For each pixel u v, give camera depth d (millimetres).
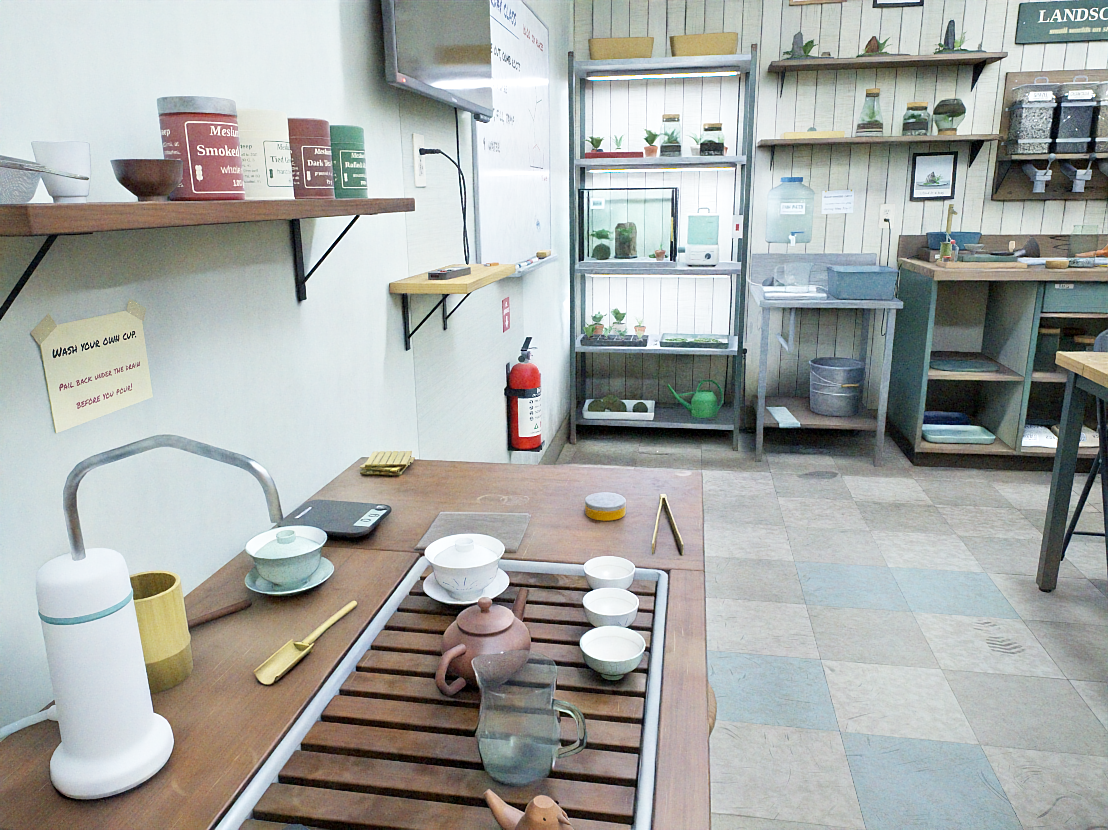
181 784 656
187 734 718
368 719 751
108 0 858
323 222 1370
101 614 620
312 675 804
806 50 3738
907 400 3747
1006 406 3643
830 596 2508
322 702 768
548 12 3328
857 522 3065
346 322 1474
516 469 1400
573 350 3939
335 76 1398
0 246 734
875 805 1653
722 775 1744
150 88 928
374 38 1560
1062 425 2400
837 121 3882
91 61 836
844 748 1825
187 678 802
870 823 1606
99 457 600
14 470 757
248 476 1161
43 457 790
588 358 4389
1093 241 3801
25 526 771
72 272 820
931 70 3760
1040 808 1639
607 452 3933
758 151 3978
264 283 1188
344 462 1485
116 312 884
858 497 3315
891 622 2352
